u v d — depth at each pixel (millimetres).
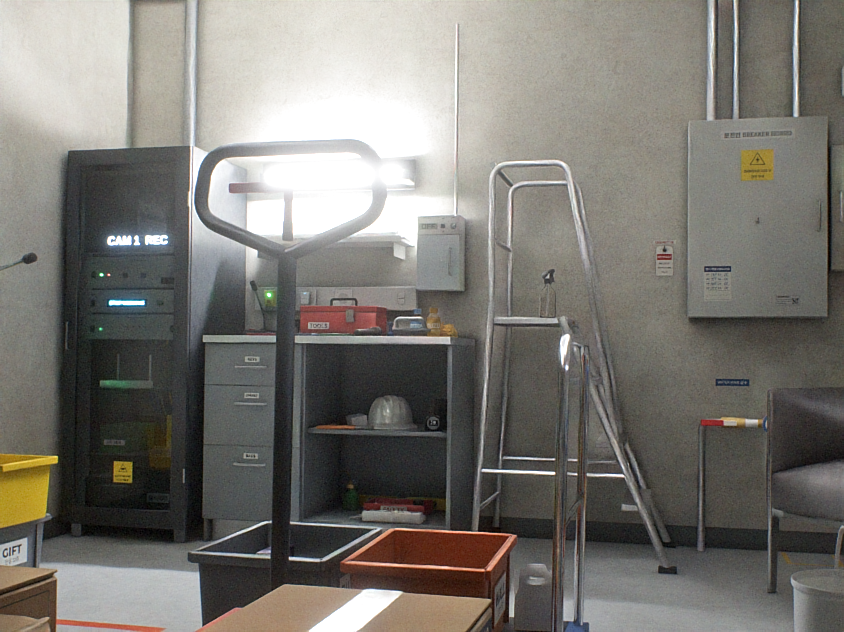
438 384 4663
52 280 4427
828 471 3377
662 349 4444
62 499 4441
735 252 4243
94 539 4405
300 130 4867
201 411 4453
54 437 4447
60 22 4474
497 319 4067
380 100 4777
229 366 4360
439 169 4701
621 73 4518
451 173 4688
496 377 4613
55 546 4239
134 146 5072
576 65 4566
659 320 4451
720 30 4423
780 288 4197
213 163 1761
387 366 4722
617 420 4425
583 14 4565
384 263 4751
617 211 4506
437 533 2509
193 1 4963
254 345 4335
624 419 4474
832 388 3684
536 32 4612
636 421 4462
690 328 4419
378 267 4758
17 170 4184
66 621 3075
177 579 3657
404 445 4693
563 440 1980
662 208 4460
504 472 4021
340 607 1166
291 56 4888
